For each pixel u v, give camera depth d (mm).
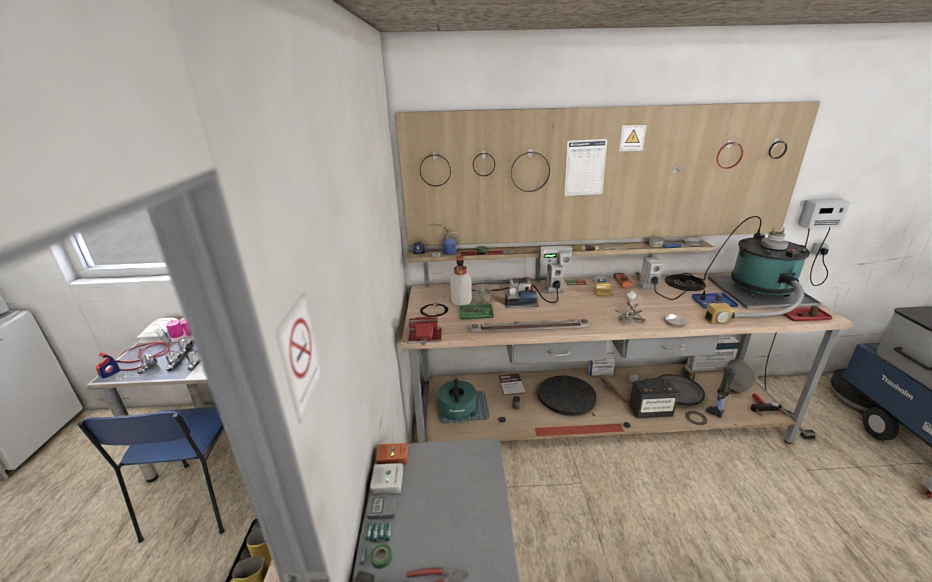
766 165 2601
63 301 2769
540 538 2205
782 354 3258
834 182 2688
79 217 395
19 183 342
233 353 737
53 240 368
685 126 2477
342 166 1343
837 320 2329
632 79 2371
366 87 1783
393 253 2351
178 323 2599
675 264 2880
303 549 990
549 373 3134
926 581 1983
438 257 2603
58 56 381
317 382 1021
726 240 2767
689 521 2272
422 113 2374
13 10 343
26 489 2538
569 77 2350
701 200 2676
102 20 431
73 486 2550
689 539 2184
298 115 974
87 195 405
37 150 358
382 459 1559
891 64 2406
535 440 2799
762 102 2459
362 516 1413
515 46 2272
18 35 346
